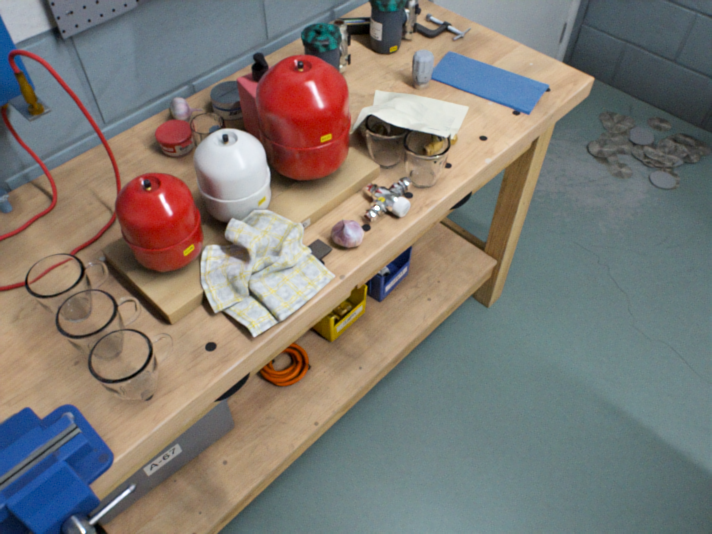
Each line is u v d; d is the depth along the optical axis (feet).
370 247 3.663
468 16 6.859
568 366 6.457
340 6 5.291
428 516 5.507
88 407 3.018
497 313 6.873
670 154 8.398
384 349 5.643
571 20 8.823
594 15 9.045
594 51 9.367
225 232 3.403
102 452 2.828
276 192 3.809
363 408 6.155
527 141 4.435
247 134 3.378
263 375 5.373
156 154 4.172
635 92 9.275
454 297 6.010
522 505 5.569
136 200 3.020
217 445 5.070
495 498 5.607
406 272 6.106
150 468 4.610
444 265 6.258
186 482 4.880
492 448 5.901
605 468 5.782
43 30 3.584
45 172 3.816
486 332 6.717
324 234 3.726
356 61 4.861
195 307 3.374
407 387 6.301
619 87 9.413
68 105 3.959
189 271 3.421
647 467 5.789
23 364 3.166
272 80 3.381
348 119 3.612
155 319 3.340
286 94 3.333
